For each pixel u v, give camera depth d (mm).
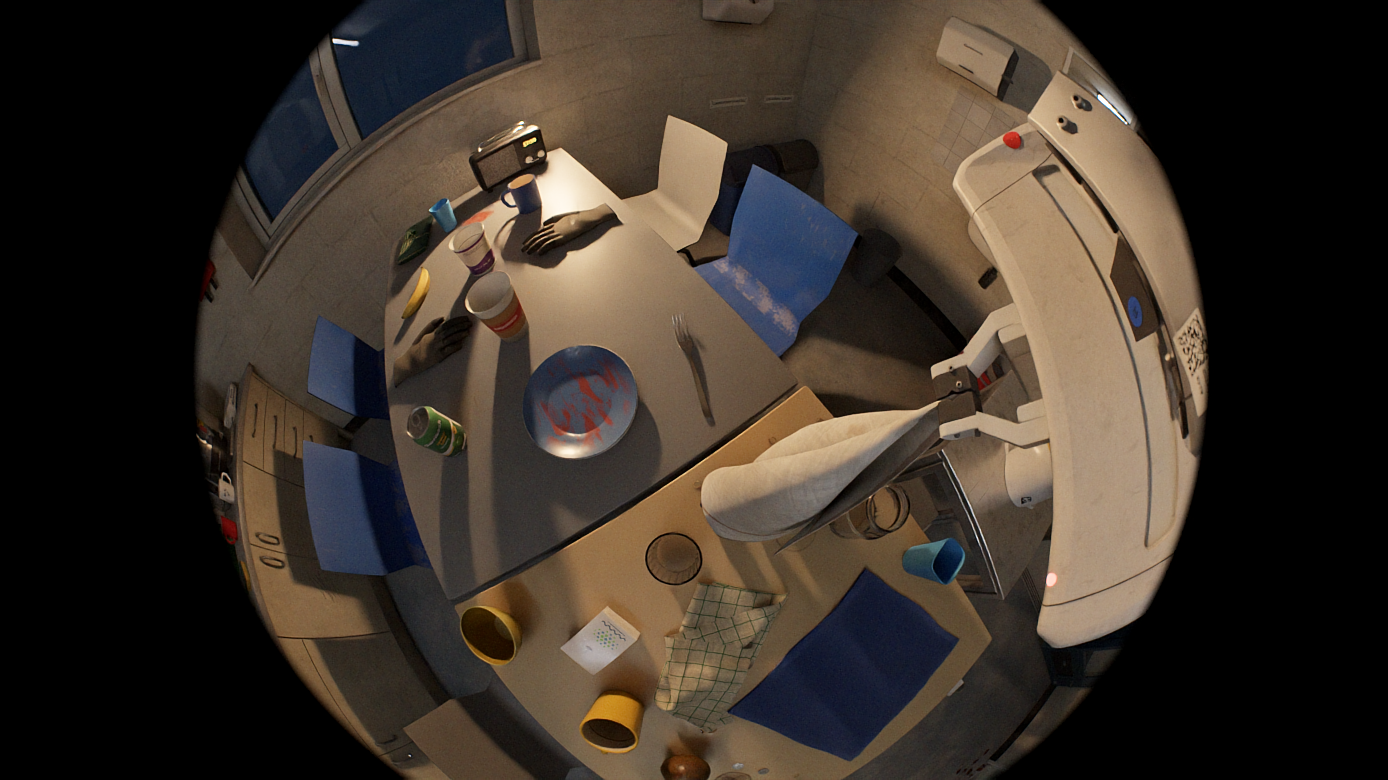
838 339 1461
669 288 625
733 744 254
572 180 818
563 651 307
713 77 1029
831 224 685
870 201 1482
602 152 1110
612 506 444
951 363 103
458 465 449
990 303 1154
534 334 570
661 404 519
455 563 370
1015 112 485
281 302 407
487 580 367
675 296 616
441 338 537
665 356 557
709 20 716
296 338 548
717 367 551
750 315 965
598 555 409
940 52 483
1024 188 65
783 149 1433
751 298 993
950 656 297
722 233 1755
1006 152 67
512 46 586
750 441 497
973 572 937
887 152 1190
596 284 626
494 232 714
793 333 924
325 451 415
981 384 1152
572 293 615
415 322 580
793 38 940
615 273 640
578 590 381
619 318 590
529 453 471
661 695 295
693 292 622
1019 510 399
